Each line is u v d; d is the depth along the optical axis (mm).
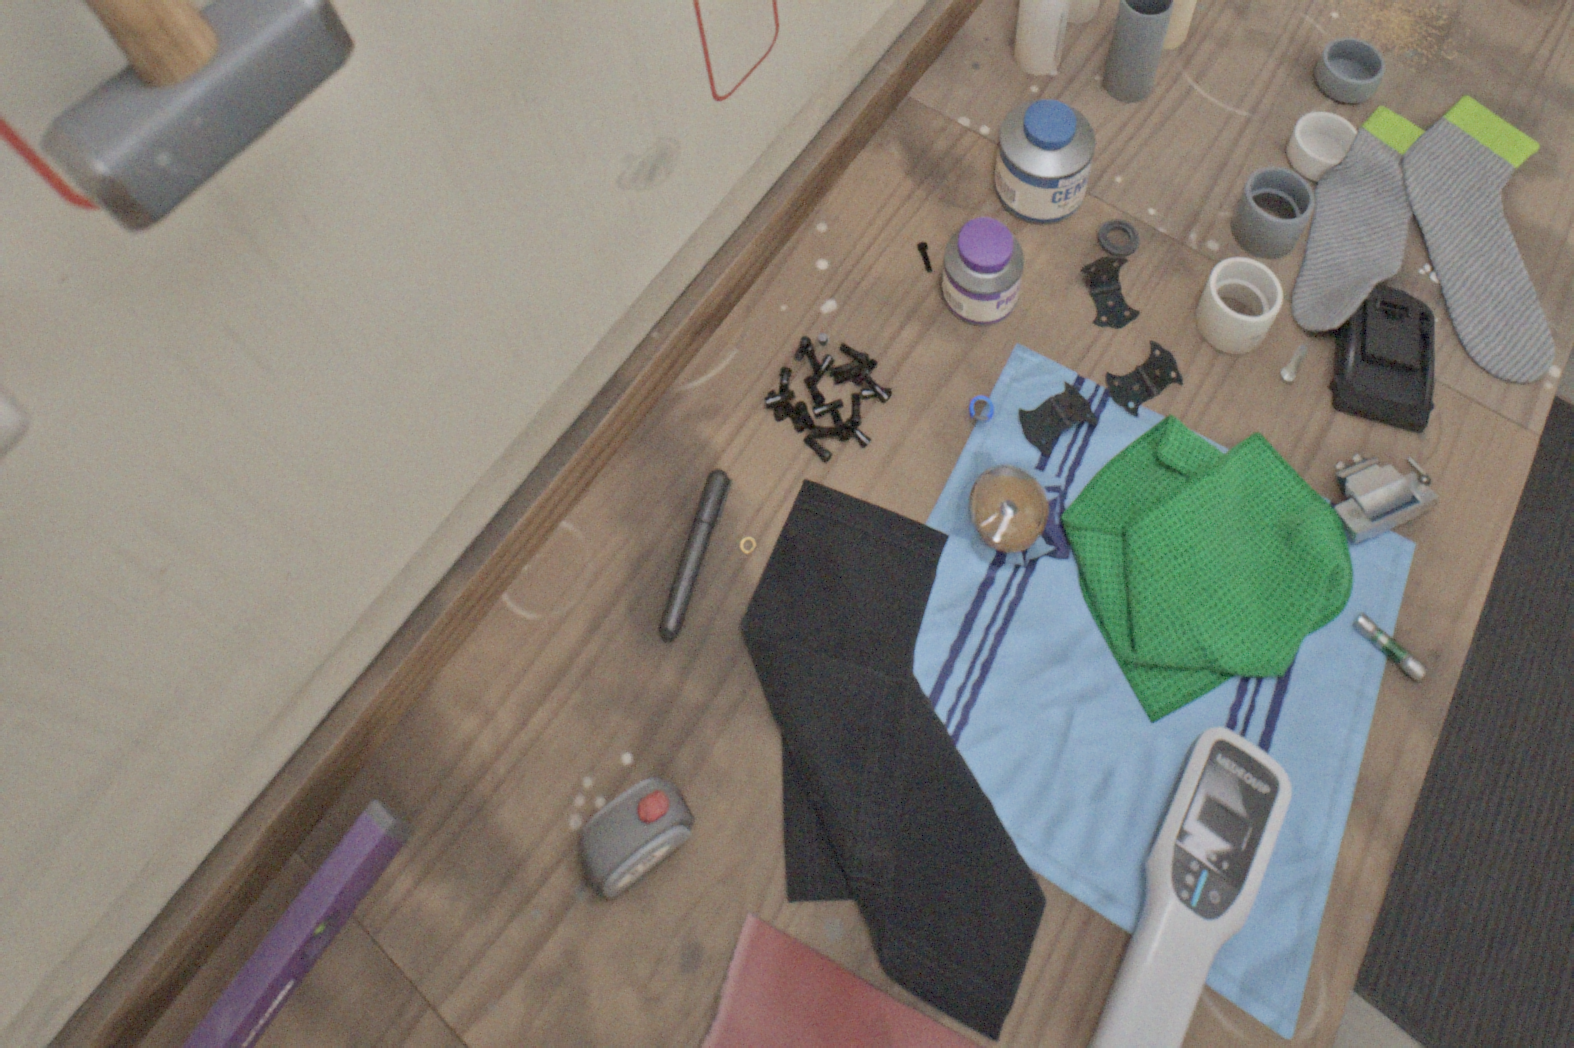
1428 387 995
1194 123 1217
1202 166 1184
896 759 866
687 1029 784
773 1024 781
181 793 690
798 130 1115
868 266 1134
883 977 795
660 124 821
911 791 855
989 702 893
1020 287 1111
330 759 843
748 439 1033
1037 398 1041
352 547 728
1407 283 1092
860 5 1021
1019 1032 774
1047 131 1085
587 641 937
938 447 1019
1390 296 1043
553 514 976
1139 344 1068
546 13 660
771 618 938
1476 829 1552
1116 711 884
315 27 440
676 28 783
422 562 878
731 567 967
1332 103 1224
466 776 883
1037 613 930
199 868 799
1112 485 983
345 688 863
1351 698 882
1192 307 1088
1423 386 1003
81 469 524
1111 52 1207
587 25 698
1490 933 1484
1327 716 876
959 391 1050
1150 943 751
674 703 906
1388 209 1135
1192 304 1090
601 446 997
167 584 603
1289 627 894
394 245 637
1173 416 1009
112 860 663
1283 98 1231
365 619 845
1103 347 1068
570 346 850
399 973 812
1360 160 1135
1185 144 1202
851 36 1034
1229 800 798
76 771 607
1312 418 1017
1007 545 946
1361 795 844
